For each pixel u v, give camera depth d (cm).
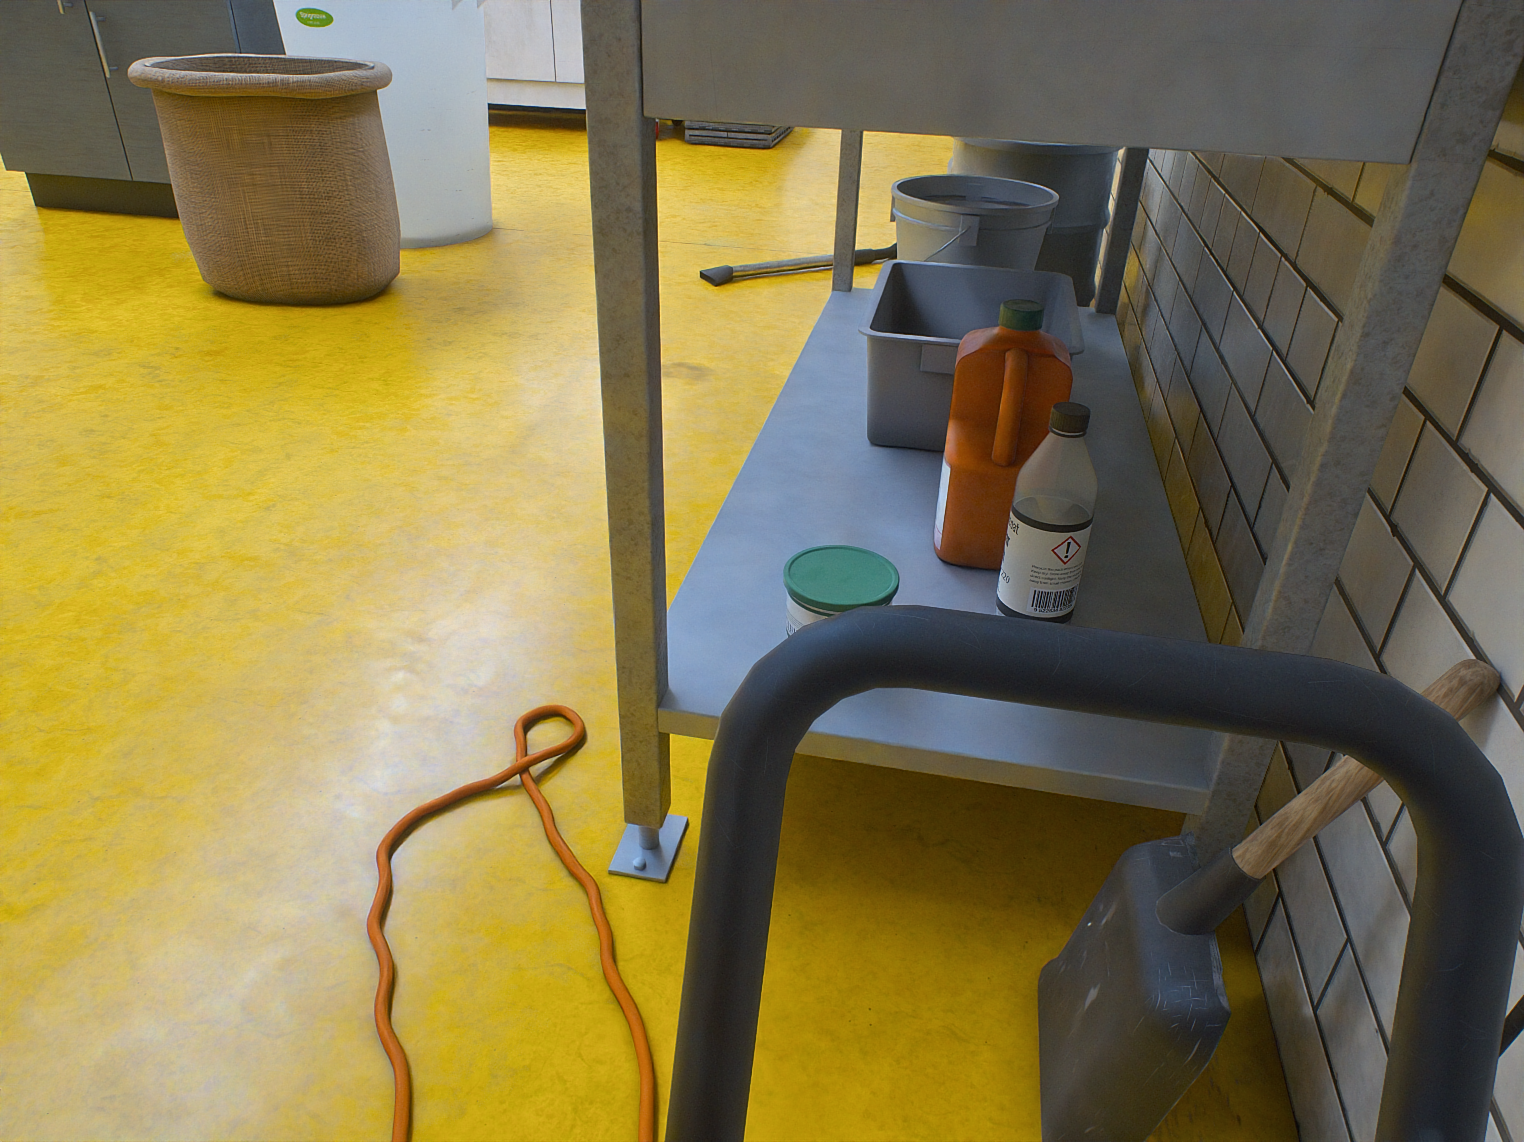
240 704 127.7
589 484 181.4
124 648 136.8
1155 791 91.4
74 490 173.9
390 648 138.5
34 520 164.9
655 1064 88.6
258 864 106.1
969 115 67.9
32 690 128.8
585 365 231.3
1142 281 212.3
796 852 109.7
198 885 103.6
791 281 293.0
